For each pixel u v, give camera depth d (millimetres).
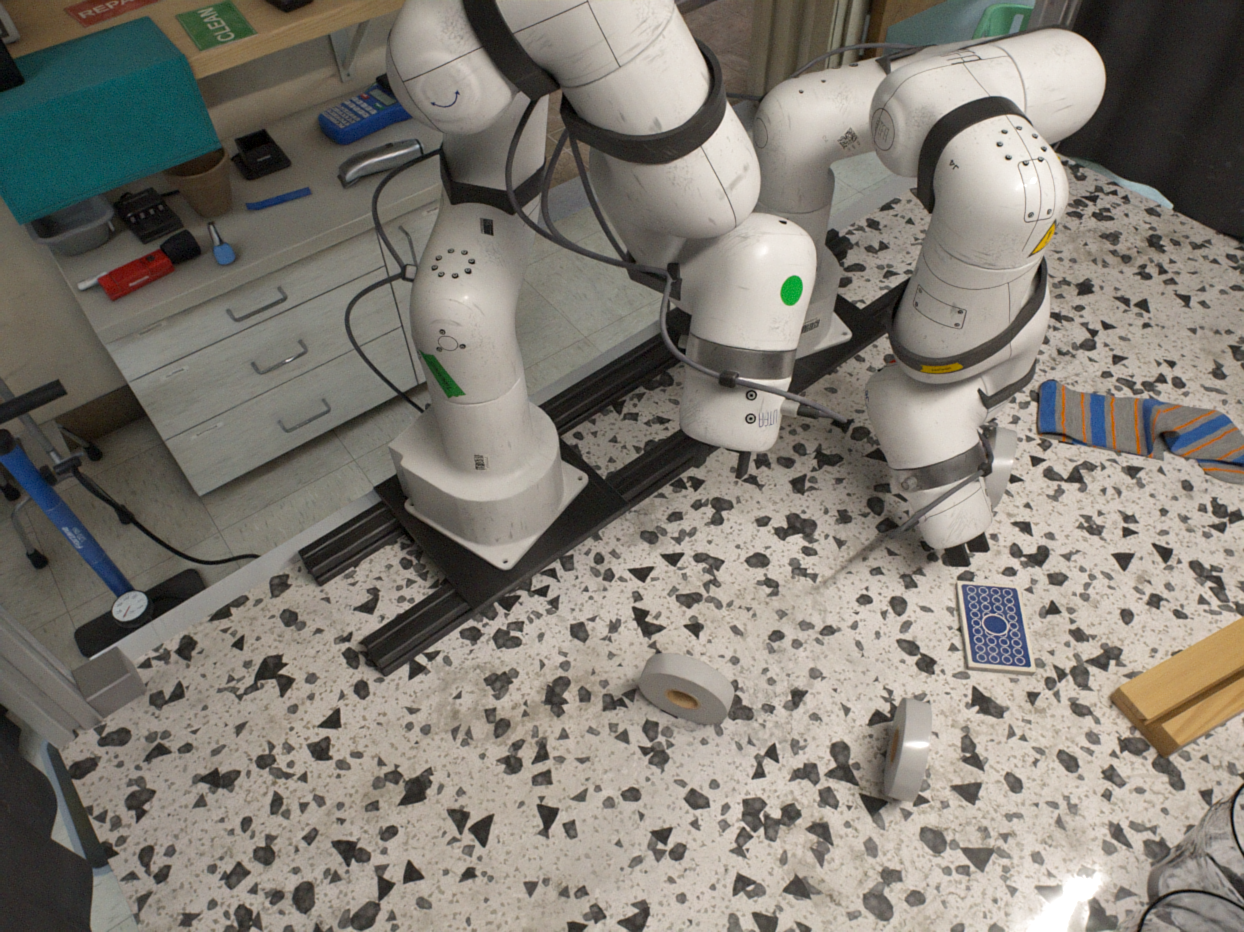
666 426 999
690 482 951
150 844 743
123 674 797
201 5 1422
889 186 1255
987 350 689
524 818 746
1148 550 884
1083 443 964
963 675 811
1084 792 745
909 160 655
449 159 730
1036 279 706
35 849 658
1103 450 960
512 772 770
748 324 629
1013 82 639
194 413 1741
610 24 493
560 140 575
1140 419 975
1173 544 887
